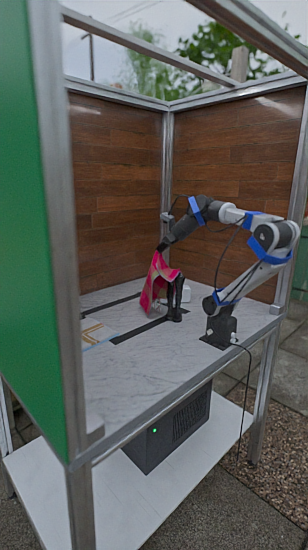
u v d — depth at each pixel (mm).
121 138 1220
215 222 1287
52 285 411
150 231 1457
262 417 1240
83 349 838
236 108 1120
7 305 590
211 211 816
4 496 1198
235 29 599
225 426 1263
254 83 1016
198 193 1324
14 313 564
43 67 341
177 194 1417
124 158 1252
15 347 606
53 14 336
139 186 1344
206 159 1260
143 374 745
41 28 331
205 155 1260
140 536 869
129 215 1341
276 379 1917
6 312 606
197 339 912
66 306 445
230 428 1253
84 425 515
